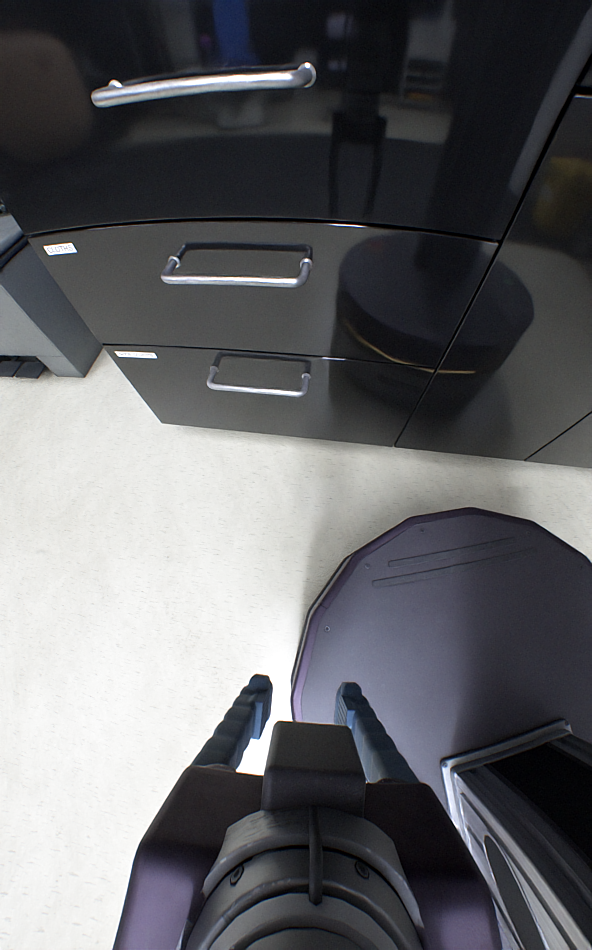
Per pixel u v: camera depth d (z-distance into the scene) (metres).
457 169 0.212
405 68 0.160
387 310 0.352
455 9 0.134
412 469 0.741
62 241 0.301
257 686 0.199
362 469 0.742
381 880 0.052
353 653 0.343
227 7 0.142
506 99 0.164
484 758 0.272
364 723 0.160
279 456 0.762
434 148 0.202
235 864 0.055
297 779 0.072
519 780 0.224
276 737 0.091
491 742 0.287
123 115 0.195
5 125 0.197
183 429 0.803
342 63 0.162
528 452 0.599
